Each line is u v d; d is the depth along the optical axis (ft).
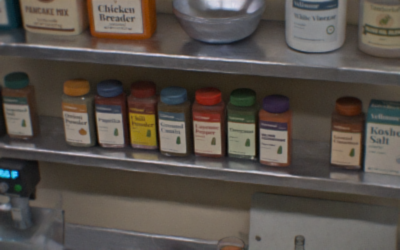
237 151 8.498
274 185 8.344
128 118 8.767
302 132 8.825
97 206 9.916
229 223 9.569
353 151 8.184
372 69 7.275
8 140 9.036
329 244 9.171
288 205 9.191
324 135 8.778
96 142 8.886
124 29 7.953
